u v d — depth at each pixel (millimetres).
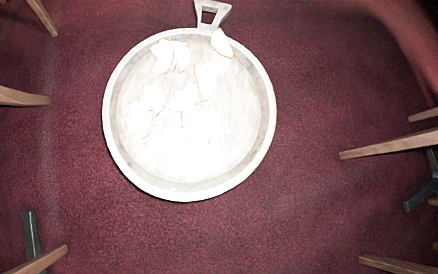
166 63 402
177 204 485
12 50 673
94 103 577
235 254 438
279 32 633
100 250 449
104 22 674
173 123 404
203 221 469
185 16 662
